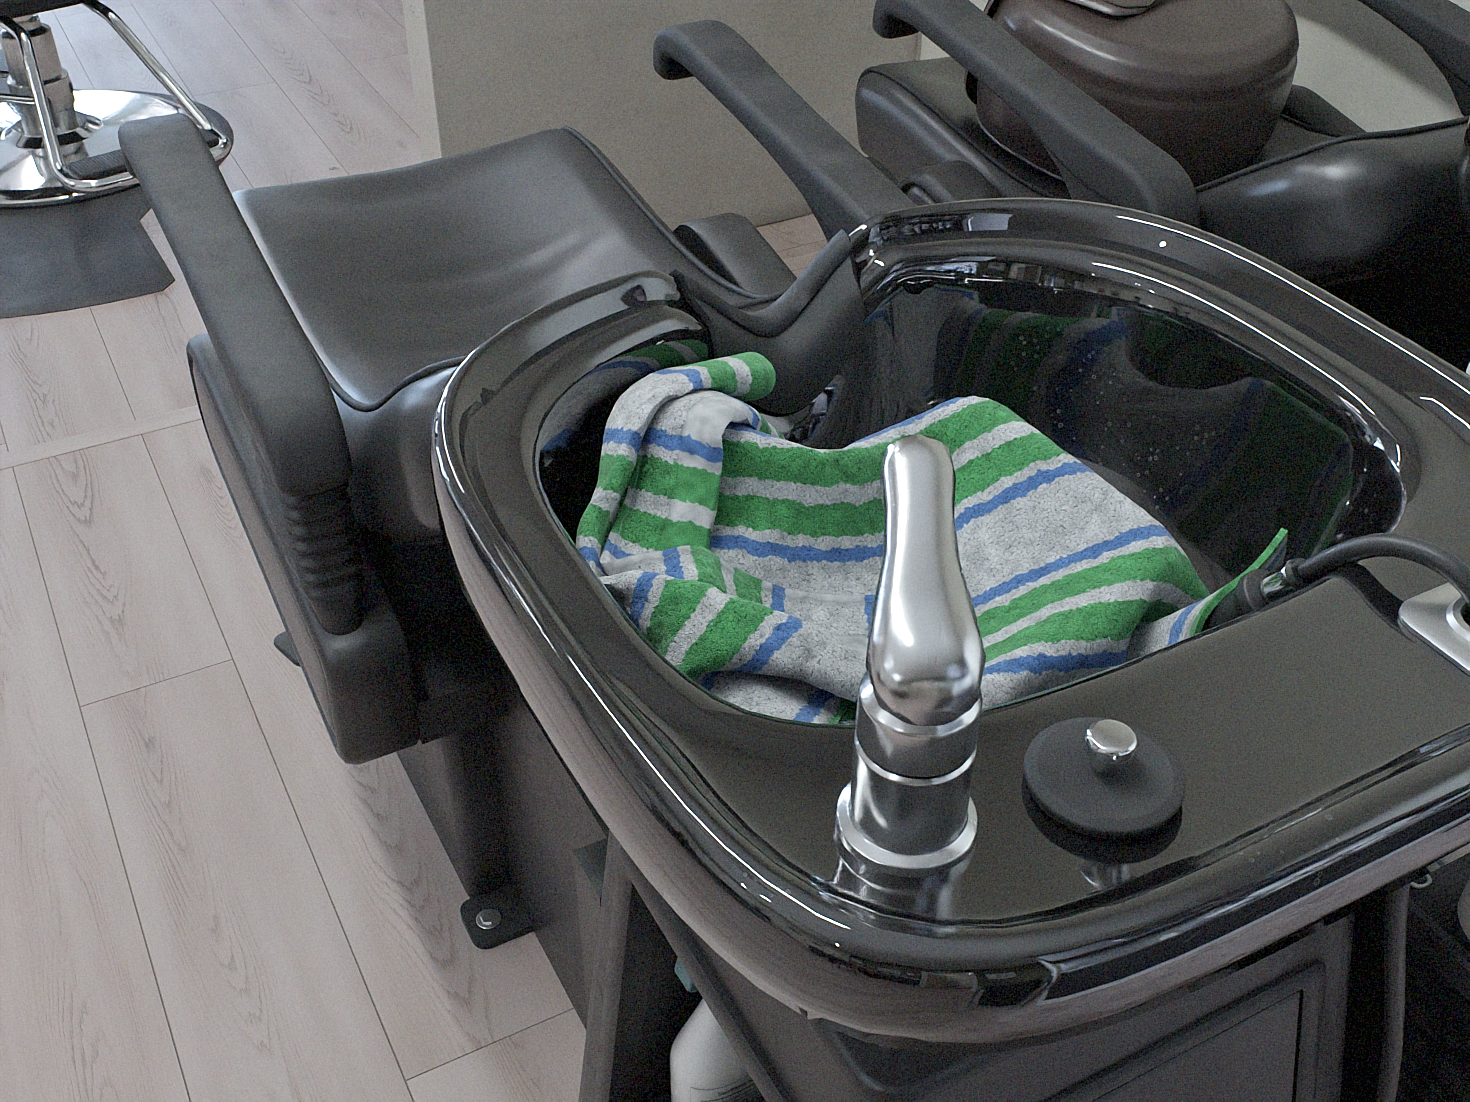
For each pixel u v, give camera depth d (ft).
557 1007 5.256
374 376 4.954
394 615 4.401
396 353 5.196
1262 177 4.950
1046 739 2.257
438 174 6.152
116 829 5.880
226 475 5.256
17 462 7.815
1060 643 2.916
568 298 3.230
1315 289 3.280
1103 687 2.397
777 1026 3.007
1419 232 4.759
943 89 6.776
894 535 2.043
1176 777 2.200
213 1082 5.018
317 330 5.181
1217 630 2.519
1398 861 2.136
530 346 3.156
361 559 4.289
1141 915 1.954
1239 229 5.046
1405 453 2.936
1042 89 5.421
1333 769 2.257
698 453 3.074
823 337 3.537
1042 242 3.581
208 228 4.461
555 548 2.647
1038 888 2.078
